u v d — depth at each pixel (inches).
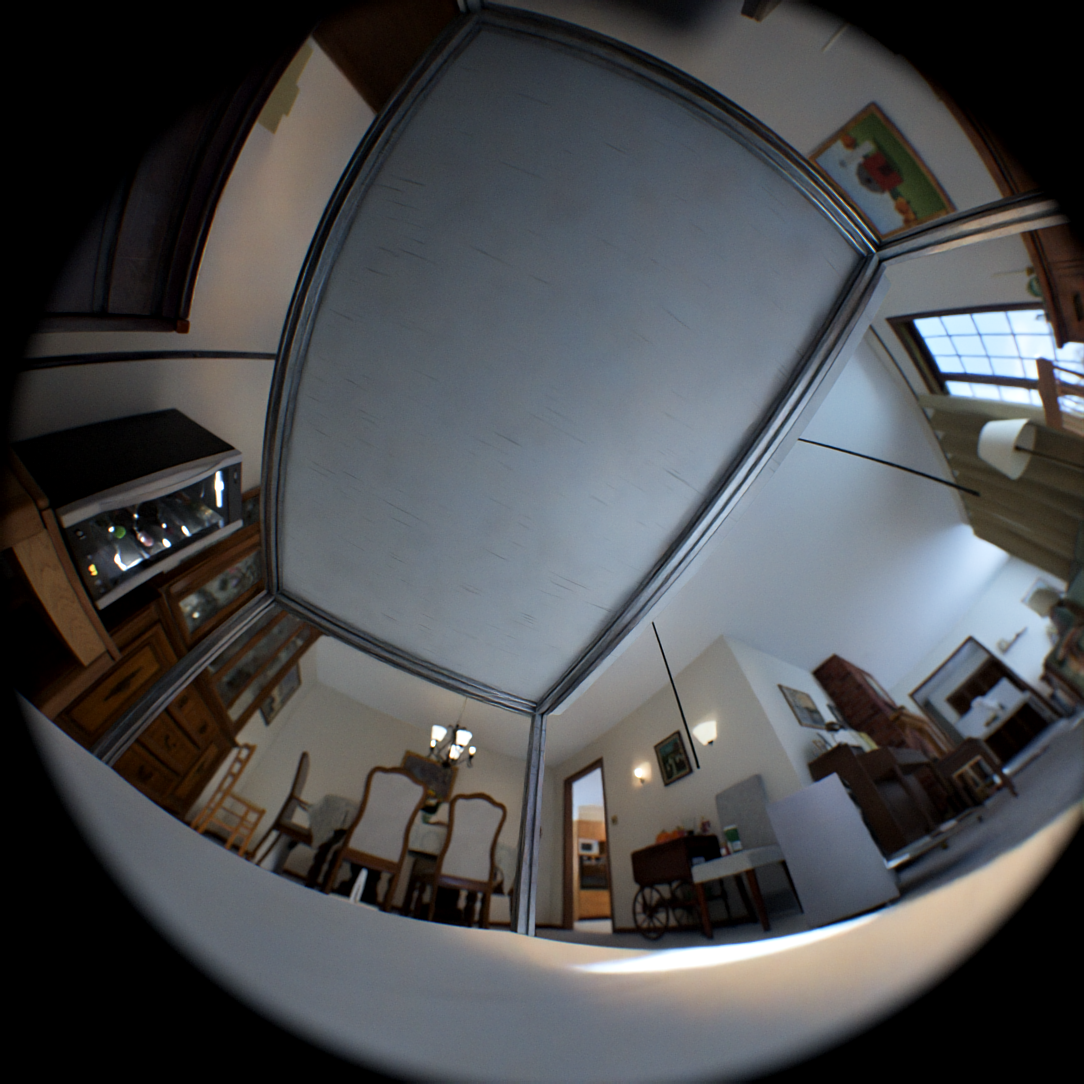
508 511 22.45
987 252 18.09
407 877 82.21
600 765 139.88
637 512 22.62
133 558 17.20
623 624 25.65
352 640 26.98
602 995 2.67
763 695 88.88
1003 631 98.64
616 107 9.84
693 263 14.92
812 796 35.64
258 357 33.64
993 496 58.41
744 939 27.40
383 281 14.85
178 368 24.42
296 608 25.36
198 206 7.01
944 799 47.19
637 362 17.92
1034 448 33.00
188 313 11.23
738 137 10.10
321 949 2.42
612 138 11.04
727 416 19.40
